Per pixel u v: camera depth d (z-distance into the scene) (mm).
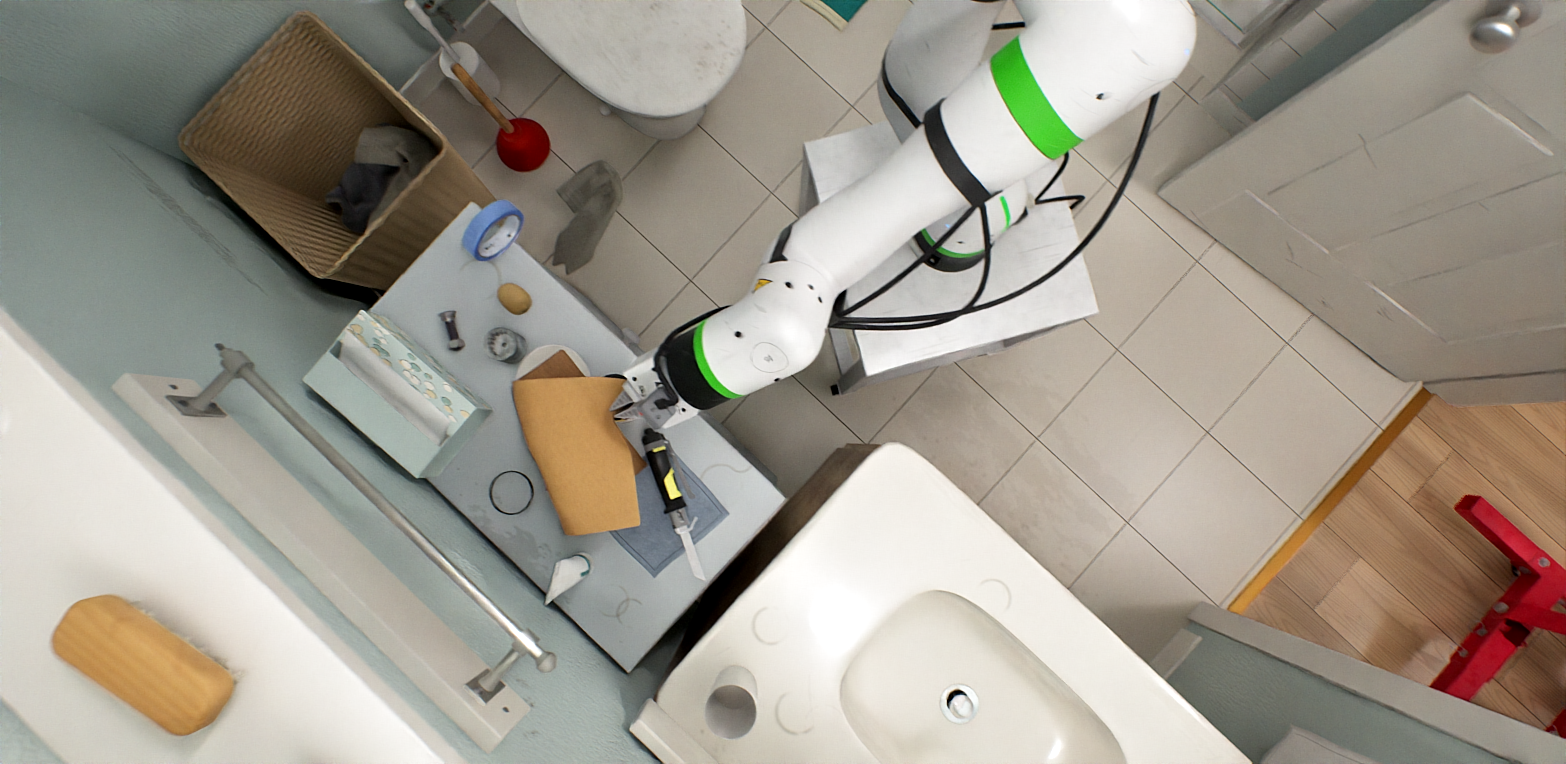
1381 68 1276
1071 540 1961
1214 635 1838
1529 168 1259
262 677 450
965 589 1105
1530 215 1323
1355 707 1373
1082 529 1962
